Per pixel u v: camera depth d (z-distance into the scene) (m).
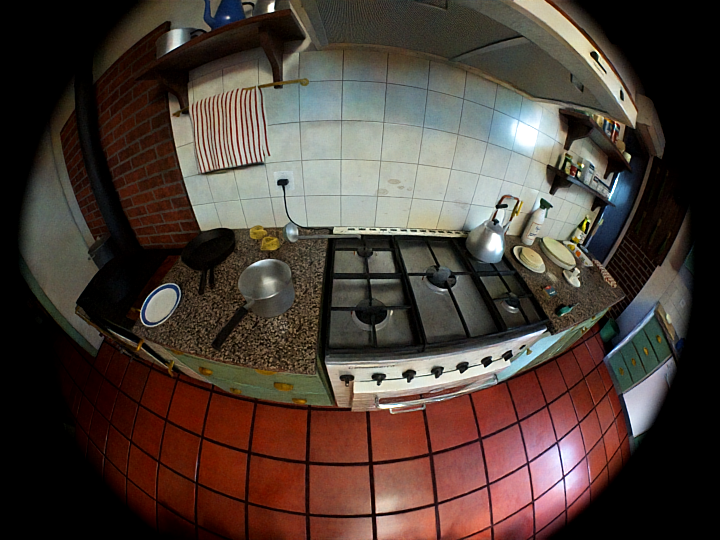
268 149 0.634
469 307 0.590
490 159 0.679
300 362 0.424
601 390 0.650
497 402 0.954
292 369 0.409
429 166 0.718
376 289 0.647
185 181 0.675
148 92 0.341
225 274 0.629
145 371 0.882
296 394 0.757
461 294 0.634
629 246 0.861
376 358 0.460
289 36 0.354
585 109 0.230
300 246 0.769
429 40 0.301
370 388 0.553
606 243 1.106
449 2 0.121
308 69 0.470
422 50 0.382
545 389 0.920
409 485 0.613
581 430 0.490
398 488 0.604
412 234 0.846
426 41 0.311
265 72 0.455
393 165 0.718
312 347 0.457
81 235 0.694
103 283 0.429
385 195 0.800
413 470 0.689
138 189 0.620
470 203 0.821
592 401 0.629
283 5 0.229
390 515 0.459
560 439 0.541
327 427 0.914
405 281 0.628
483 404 0.966
